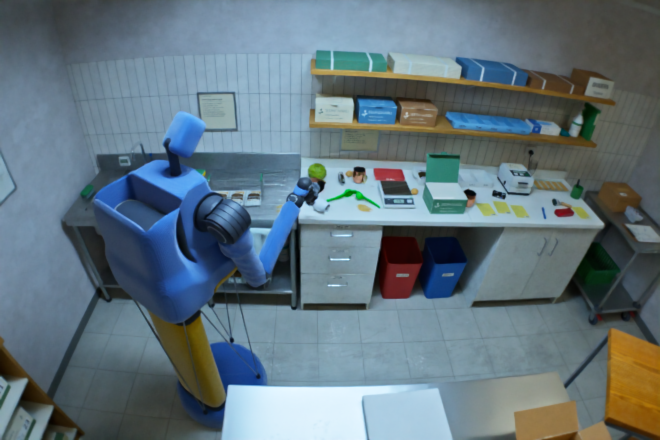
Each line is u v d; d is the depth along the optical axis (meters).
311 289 2.651
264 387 1.412
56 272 2.204
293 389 1.413
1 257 1.689
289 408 1.348
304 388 1.419
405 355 2.535
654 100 2.425
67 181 2.319
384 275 2.818
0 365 1.418
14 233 1.797
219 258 1.487
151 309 1.349
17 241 1.823
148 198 1.356
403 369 2.445
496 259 2.547
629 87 2.370
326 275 2.570
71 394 2.092
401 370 2.439
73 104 2.315
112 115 2.417
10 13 1.566
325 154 2.699
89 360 2.310
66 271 2.321
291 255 2.485
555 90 2.150
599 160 2.769
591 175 2.860
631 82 2.344
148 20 2.050
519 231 2.396
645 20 2.051
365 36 2.195
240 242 1.386
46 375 2.015
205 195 1.350
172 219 1.182
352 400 1.387
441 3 2.068
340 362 2.475
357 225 2.316
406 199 2.384
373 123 2.320
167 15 2.044
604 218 3.159
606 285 2.906
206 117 2.473
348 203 2.396
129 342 2.467
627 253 2.918
